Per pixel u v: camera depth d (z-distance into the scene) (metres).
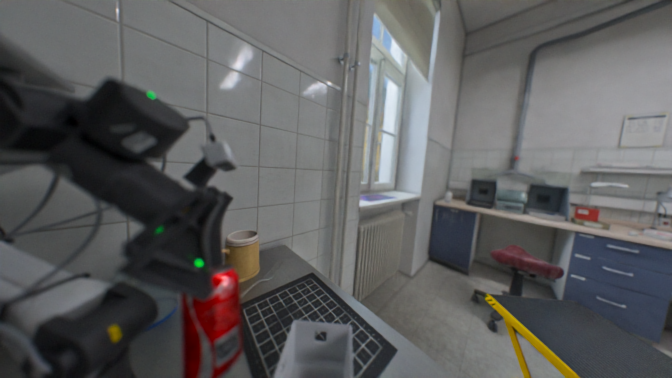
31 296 0.190
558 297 1.632
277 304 0.405
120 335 0.202
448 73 2.146
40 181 0.329
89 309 0.216
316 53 0.745
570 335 0.660
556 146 1.957
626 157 1.654
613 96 1.703
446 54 2.008
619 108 1.681
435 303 1.608
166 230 0.172
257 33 0.573
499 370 1.085
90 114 0.169
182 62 0.449
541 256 2.025
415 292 1.736
